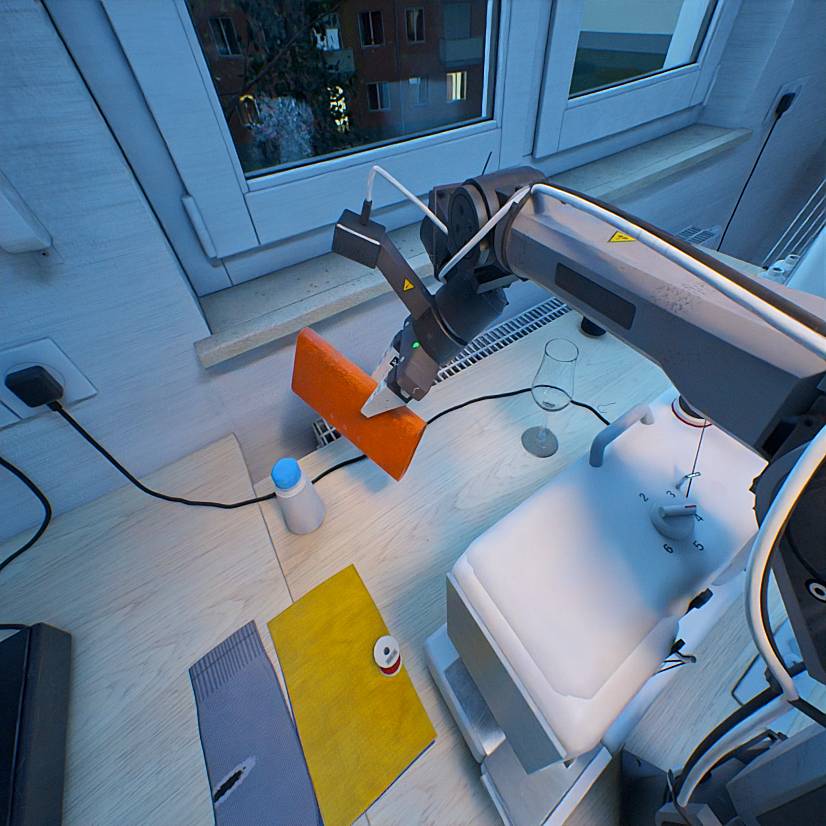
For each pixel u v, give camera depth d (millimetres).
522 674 198
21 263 438
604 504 248
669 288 170
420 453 655
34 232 396
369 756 400
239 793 385
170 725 426
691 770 214
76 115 404
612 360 791
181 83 503
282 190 632
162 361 573
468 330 371
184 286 537
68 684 444
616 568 221
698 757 207
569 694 187
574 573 220
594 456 266
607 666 193
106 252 471
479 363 800
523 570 223
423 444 668
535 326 945
